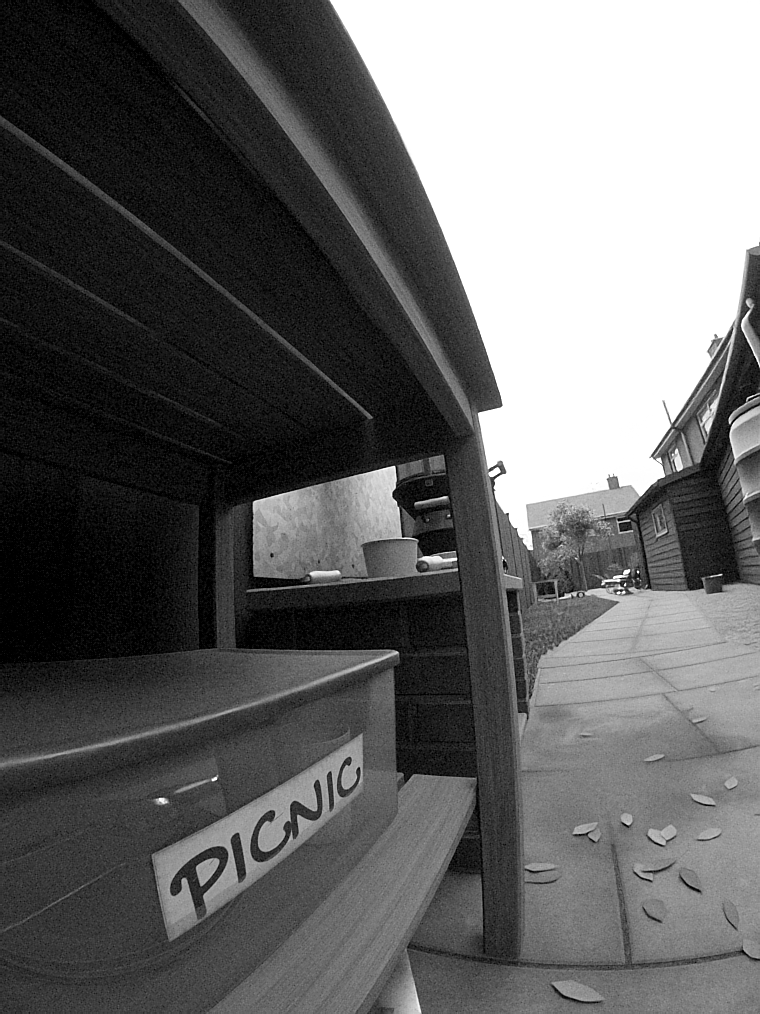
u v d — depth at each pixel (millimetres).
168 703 178
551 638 2975
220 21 76
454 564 795
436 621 559
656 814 482
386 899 194
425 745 531
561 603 8146
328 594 630
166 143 147
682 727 796
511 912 291
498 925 291
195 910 114
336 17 101
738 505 4114
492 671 367
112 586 489
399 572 684
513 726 347
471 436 427
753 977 123
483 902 307
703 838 373
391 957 143
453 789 357
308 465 544
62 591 415
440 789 361
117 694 190
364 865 236
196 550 659
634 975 198
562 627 3707
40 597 387
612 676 1490
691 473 5448
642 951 225
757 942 160
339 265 188
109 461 441
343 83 134
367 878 219
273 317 310
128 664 316
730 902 235
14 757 76
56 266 203
